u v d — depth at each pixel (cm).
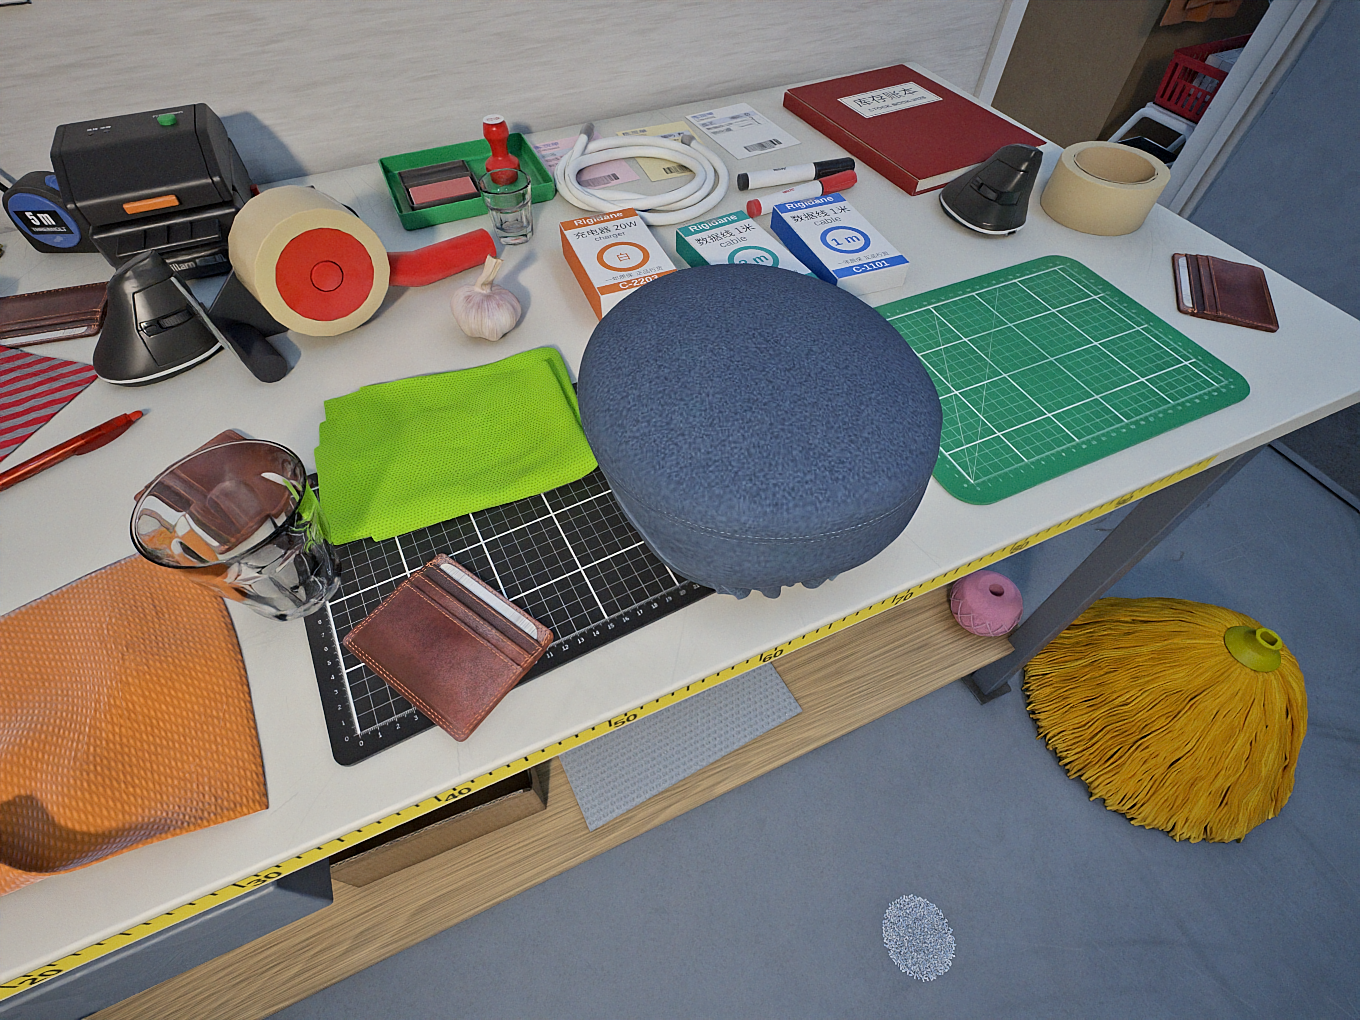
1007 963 95.4
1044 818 107.2
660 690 37.5
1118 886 101.4
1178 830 103.6
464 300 53.4
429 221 66.3
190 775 34.4
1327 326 57.8
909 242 65.6
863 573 42.3
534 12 71.4
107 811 32.8
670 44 79.6
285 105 68.4
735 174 73.8
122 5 58.3
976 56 98.8
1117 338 56.1
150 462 47.7
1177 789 101.3
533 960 95.4
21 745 34.4
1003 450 48.3
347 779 34.5
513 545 43.0
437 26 68.8
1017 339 56.0
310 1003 92.3
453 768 34.9
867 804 108.4
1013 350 55.1
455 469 45.8
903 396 36.0
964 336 56.2
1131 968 95.1
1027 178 61.4
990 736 115.2
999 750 113.7
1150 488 48.5
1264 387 53.0
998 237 66.2
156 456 48.0
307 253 48.9
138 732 35.4
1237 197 146.0
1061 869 102.7
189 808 33.0
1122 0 198.2
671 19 77.6
